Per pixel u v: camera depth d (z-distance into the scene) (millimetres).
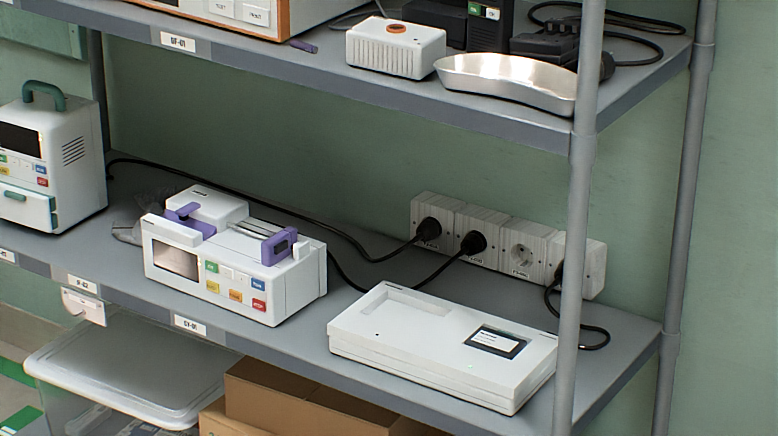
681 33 1991
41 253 2372
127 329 2697
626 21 2071
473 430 1972
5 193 2395
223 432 2369
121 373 2568
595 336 2164
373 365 2075
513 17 1881
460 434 1988
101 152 2463
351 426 2244
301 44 1925
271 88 2492
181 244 2222
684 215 2080
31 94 2407
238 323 2187
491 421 1971
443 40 1859
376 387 2044
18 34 2765
